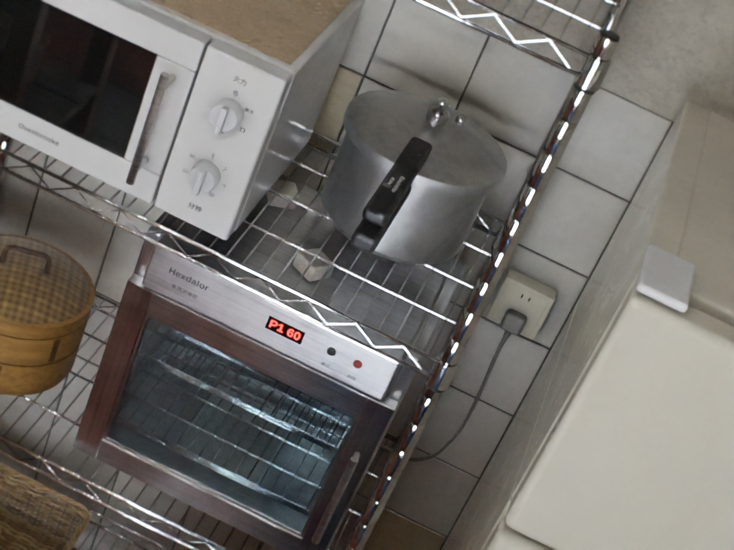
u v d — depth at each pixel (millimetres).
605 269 2124
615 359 1678
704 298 1687
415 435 2083
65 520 2799
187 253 2103
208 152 1980
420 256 2164
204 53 1929
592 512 1783
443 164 2095
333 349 2091
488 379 2573
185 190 2017
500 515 1908
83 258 2694
